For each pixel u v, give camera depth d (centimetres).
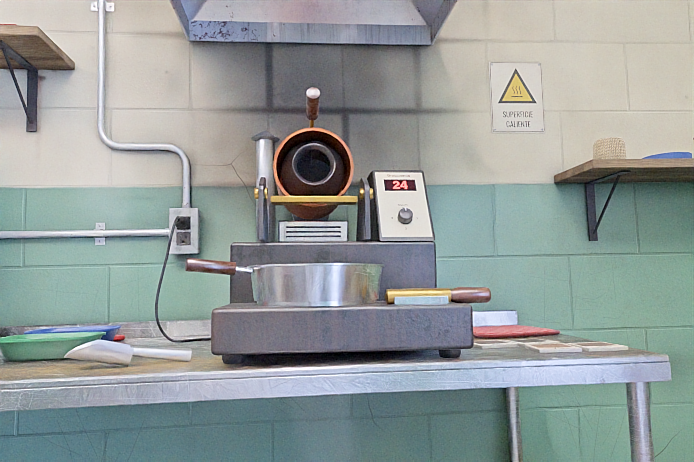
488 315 144.0
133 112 143.0
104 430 135.1
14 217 137.8
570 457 145.2
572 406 146.6
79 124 141.4
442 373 82.6
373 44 150.8
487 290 88.1
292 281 83.5
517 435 137.9
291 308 83.1
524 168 151.6
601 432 146.6
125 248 139.6
